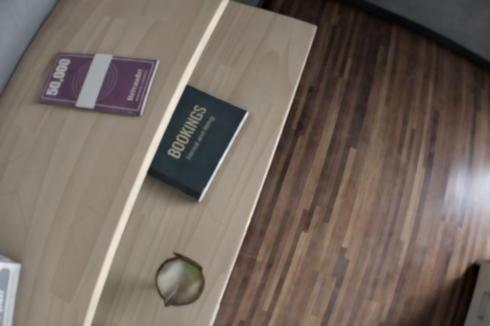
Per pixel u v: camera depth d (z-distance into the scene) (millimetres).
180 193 725
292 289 1537
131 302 669
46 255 341
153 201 720
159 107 382
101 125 377
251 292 1534
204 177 715
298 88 1773
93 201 356
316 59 1818
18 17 363
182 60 396
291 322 1500
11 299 319
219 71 793
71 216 352
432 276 1543
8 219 349
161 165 720
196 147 730
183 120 744
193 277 635
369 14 1909
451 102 1775
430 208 1627
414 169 1676
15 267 325
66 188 359
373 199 1638
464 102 1778
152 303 670
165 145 730
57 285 333
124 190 359
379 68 1814
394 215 1619
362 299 1523
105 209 354
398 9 1785
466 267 1550
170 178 714
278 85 785
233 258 694
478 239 1585
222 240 703
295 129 1719
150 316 663
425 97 1777
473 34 1654
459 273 1543
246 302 1522
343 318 1502
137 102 379
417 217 1616
